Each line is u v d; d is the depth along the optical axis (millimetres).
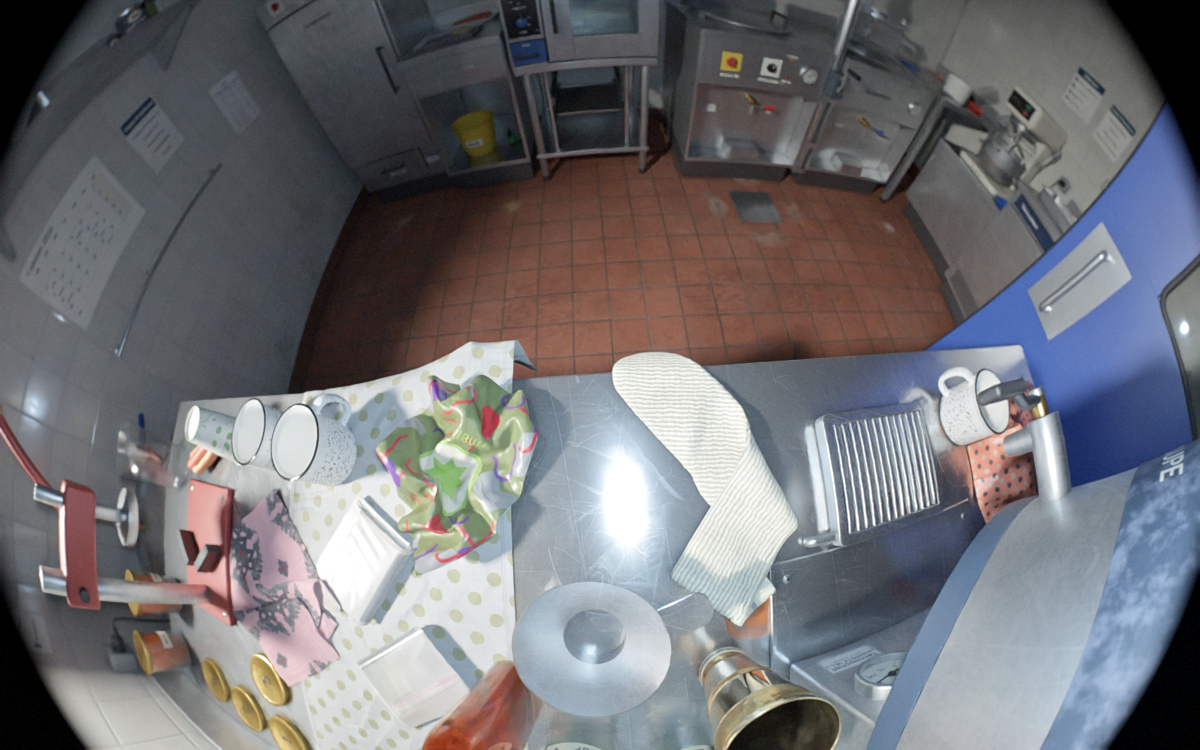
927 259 1506
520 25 922
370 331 1498
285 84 947
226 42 476
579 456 367
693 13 1052
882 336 1337
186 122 492
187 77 387
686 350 1364
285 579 309
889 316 1374
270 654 259
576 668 259
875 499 302
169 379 646
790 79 1090
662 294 1466
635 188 1729
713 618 294
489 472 350
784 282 1464
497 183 1822
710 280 1482
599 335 1409
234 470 373
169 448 441
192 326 754
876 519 294
